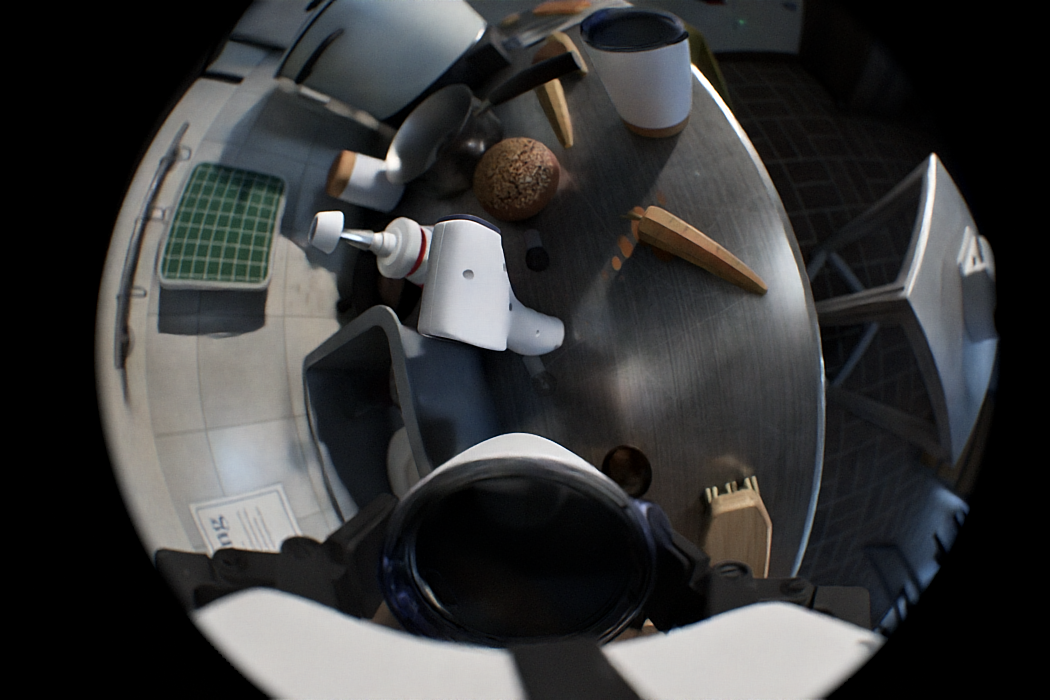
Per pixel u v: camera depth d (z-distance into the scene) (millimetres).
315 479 282
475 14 207
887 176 429
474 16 206
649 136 212
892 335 549
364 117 418
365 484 321
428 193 306
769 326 185
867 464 584
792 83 603
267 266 226
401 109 292
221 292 191
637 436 236
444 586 75
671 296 222
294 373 295
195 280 126
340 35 107
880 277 573
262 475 207
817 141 636
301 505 245
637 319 236
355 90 219
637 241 233
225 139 132
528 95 277
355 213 422
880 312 211
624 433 242
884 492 483
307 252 331
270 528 183
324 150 339
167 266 80
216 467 143
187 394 127
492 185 229
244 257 193
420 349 209
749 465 190
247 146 182
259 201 202
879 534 421
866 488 562
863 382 641
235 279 182
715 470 204
